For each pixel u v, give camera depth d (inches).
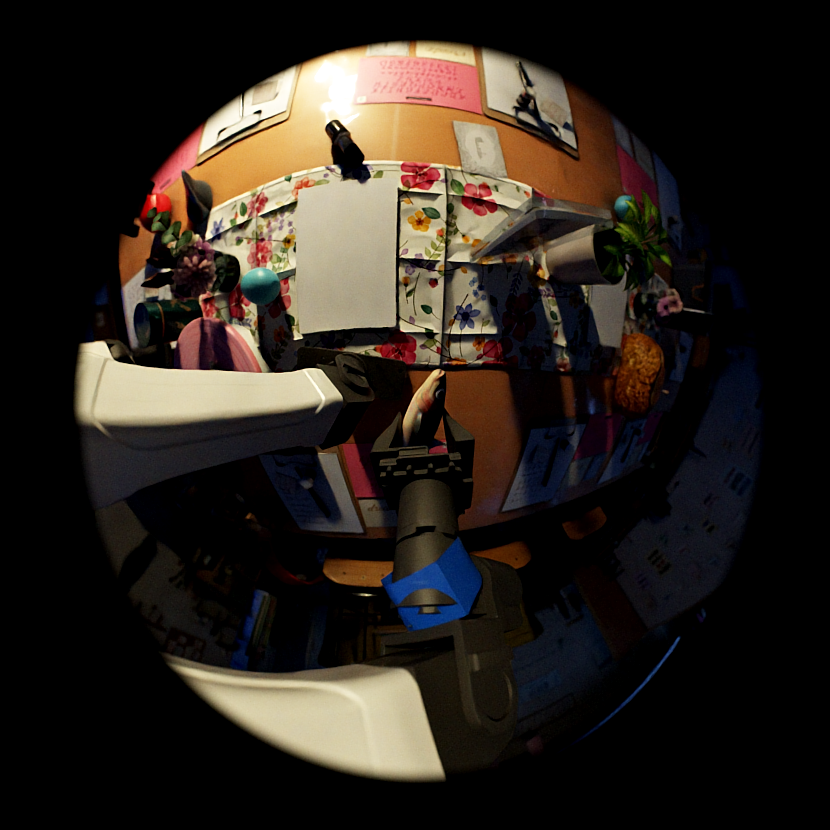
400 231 9.00
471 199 8.25
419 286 10.65
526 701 46.40
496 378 13.90
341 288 9.90
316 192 6.80
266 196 6.16
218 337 7.57
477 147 6.27
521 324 12.23
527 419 15.91
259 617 30.12
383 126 5.18
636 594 44.24
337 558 27.50
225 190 4.82
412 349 12.30
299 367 11.24
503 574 4.79
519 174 7.23
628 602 46.33
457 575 3.82
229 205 5.52
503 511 21.52
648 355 10.82
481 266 10.35
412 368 12.92
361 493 17.25
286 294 9.58
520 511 22.52
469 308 11.52
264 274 7.36
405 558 4.31
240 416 3.32
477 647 2.02
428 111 4.71
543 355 13.39
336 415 6.74
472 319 11.85
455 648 2.03
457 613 3.08
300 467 15.14
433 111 4.71
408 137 5.82
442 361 12.86
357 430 14.44
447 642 2.93
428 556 4.18
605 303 11.42
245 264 7.97
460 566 4.13
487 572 4.62
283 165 5.36
